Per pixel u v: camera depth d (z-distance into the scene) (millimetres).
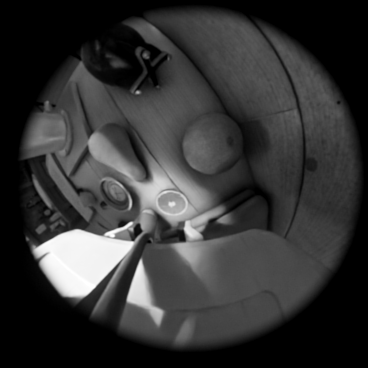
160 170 163
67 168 124
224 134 67
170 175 168
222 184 182
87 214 200
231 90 82
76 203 183
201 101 117
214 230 143
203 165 89
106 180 147
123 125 123
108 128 82
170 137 140
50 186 307
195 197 192
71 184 154
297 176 64
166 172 166
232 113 117
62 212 356
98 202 191
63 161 114
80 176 154
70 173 133
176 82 101
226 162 81
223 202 203
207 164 86
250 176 178
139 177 140
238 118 113
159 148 147
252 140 116
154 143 142
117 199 178
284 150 69
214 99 116
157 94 108
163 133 137
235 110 106
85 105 89
